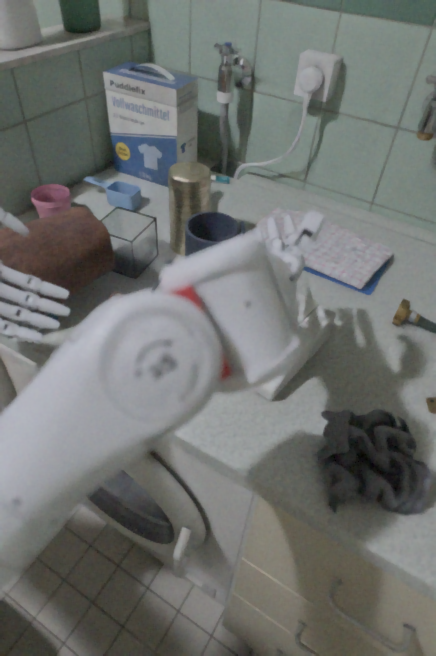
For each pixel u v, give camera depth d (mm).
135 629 1157
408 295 753
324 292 747
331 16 773
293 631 822
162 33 949
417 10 709
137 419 252
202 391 264
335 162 918
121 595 1208
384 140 845
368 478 491
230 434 546
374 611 592
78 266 620
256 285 289
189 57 950
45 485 246
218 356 269
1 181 799
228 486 725
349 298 739
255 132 971
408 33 732
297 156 953
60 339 640
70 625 1156
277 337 296
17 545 246
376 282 768
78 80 855
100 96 917
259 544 663
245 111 954
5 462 244
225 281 281
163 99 841
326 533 491
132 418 252
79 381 243
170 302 257
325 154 919
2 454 246
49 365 273
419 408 589
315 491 501
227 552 916
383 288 763
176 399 259
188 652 1129
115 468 263
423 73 753
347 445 504
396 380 621
